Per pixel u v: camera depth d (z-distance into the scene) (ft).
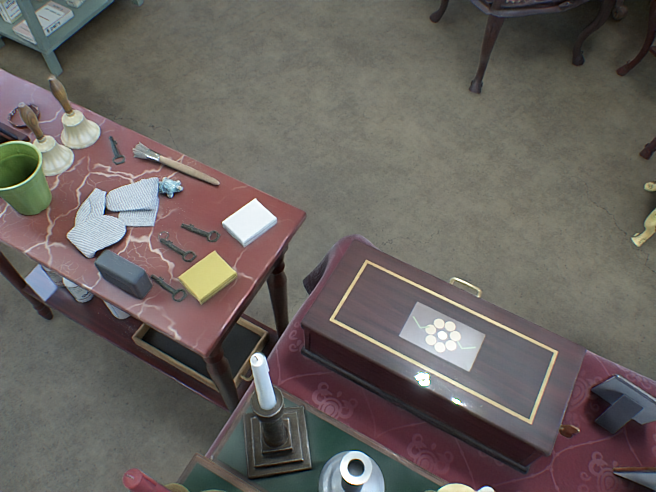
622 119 7.931
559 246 6.828
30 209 3.688
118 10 8.992
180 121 7.784
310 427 3.035
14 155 3.662
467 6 9.178
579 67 8.469
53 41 7.950
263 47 8.593
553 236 6.901
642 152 7.534
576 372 2.935
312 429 3.030
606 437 3.193
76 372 5.931
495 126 7.826
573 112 7.986
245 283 3.519
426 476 2.919
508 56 8.572
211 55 8.483
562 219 7.034
